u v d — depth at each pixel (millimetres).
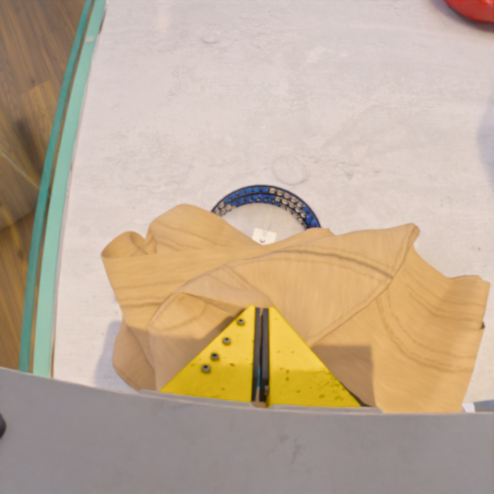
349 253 140
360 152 211
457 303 171
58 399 53
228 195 171
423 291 181
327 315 124
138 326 154
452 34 253
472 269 189
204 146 208
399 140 215
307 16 249
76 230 188
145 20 243
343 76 230
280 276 139
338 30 246
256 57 233
